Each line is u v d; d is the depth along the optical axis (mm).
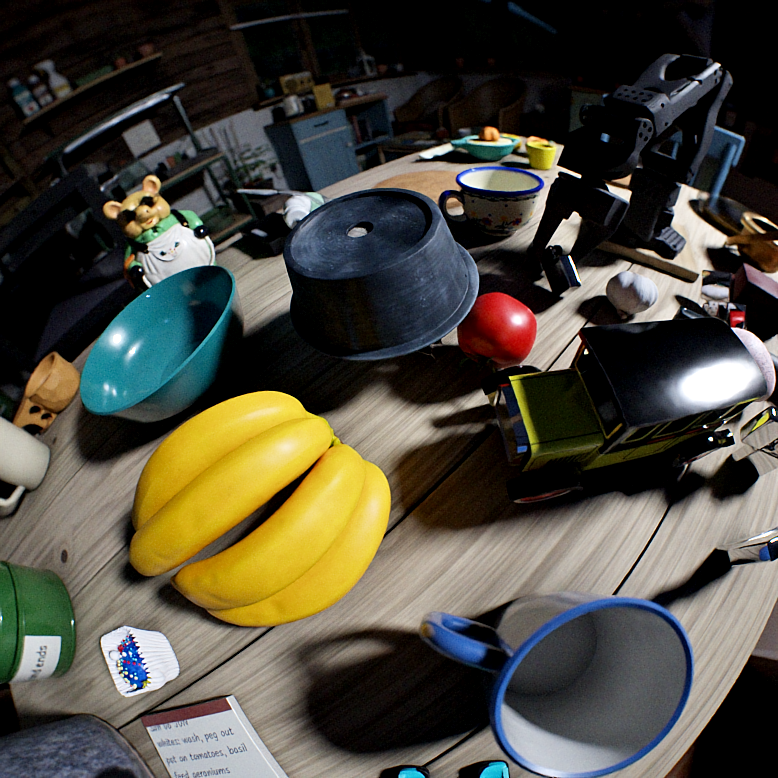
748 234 239
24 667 93
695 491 172
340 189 540
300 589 153
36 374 309
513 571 173
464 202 334
